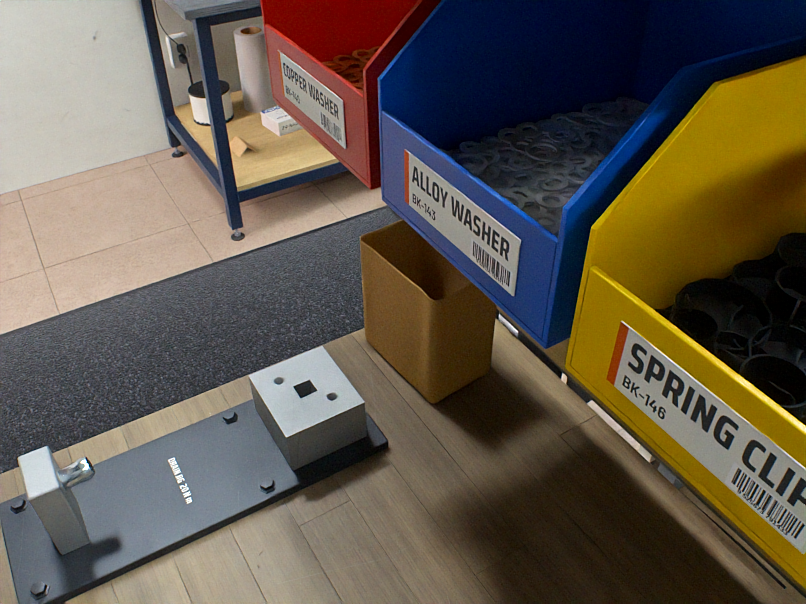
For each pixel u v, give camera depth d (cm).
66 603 50.9
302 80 43.1
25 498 56.7
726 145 26.7
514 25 37.5
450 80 37.2
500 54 38.1
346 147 41.1
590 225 27.2
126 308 211.8
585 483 60.3
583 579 53.4
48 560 52.5
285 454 59.7
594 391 28.4
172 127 268.7
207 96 207.9
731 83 24.6
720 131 25.9
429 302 59.3
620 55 43.2
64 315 209.3
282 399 60.0
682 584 53.1
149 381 188.9
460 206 32.2
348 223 248.3
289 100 46.5
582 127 41.3
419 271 73.5
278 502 58.4
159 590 52.1
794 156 30.3
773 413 20.8
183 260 231.7
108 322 206.8
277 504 58.2
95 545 53.7
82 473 51.5
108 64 259.0
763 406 21.0
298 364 63.2
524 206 34.9
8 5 229.9
